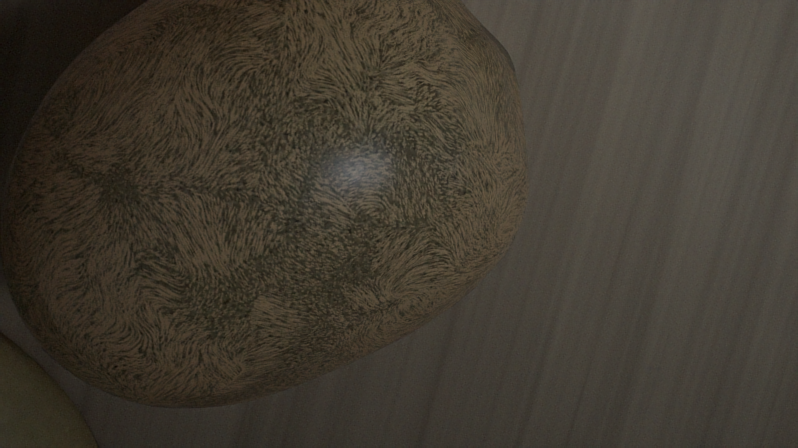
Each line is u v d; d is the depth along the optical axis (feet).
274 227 0.553
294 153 0.549
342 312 0.571
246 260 0.555
